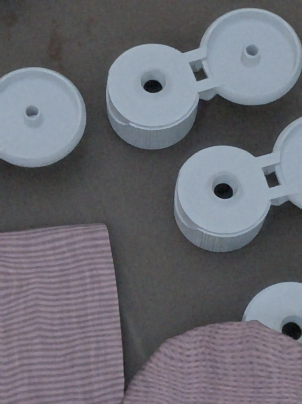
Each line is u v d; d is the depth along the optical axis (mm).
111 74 426
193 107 424
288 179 420
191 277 425
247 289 424
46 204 433
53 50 453
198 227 411
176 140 438
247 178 415
